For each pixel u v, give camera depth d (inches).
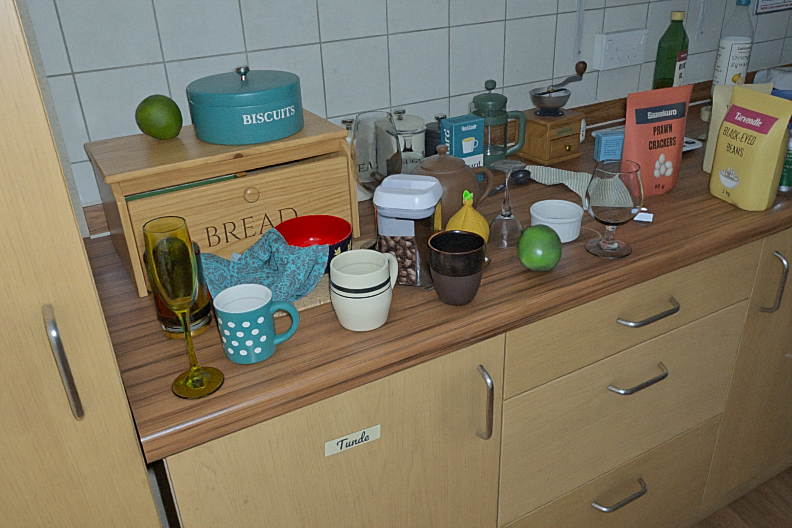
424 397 37.67
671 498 57.71
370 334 35.42
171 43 45.97
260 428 32.80
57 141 44.90
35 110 22.78
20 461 27.37
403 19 53.76
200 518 33.13
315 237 43.70
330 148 43.97
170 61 46.39
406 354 34.59
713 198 50.19
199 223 40.07
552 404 43.91
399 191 37.45
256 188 40.25
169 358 34.14
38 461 27.76
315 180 43.00
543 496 47.65
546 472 46.65
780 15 76.50
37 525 28.87
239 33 47.93
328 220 43.16
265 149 41.58
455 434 40.24
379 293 34.63
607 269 40.87
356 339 35.05
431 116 58.62
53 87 43.51
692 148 58.84
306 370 32.78
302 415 33.79
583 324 42.24
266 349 33.42
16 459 27.25
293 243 43.21
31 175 23.49
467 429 40.62
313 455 35.22
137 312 38.38
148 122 41.74
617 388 45.92
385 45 53.87
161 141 43.25
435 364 37.08
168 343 35.38
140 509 31.17
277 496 35.09
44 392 26.74
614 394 47.07
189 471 31.70
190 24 46.10
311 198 43.35
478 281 36.86
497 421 41.75
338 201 44.49
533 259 39.42
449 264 35.66
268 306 32.73
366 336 35.27
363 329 35.52
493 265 41.89
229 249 41.73
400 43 54.45
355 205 45.25
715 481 60.75
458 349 36.40
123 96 45.78
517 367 40.67
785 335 56.41
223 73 45.80
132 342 35.60
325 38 51.20
